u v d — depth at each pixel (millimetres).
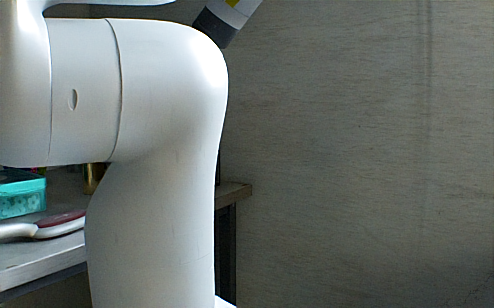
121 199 287
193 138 288
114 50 259
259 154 1053
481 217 824
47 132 240
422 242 889
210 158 302
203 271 309
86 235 300
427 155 870
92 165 913
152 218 281
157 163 287
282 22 991
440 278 875
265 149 1044
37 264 544
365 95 920
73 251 601
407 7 855
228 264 1048
